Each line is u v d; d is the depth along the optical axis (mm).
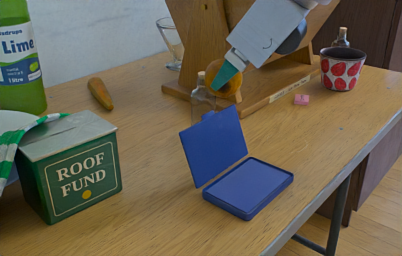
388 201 1611
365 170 1341
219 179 507
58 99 760
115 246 414
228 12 676
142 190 501
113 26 936
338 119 685
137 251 408
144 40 1023
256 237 426
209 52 702
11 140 424
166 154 579
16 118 630
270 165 535
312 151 588
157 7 1024
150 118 687
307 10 452
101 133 446
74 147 427
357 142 613
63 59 860
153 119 683
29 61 649
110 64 962
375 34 1162
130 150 589
